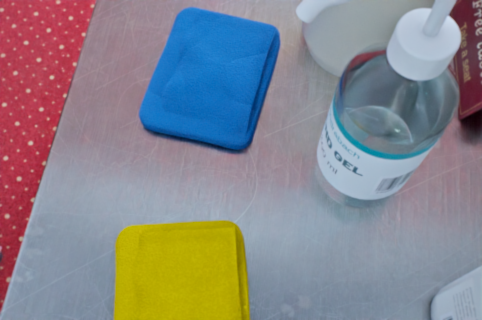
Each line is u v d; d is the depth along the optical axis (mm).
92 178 467
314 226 451
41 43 1629
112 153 476
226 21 508
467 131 484
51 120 1532
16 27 1651
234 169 470
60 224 452
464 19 507
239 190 463
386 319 423
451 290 376
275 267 438
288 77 505
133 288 418
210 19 508
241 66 485
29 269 438
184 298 408
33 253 443
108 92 499
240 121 465
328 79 504
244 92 474
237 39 501
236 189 463
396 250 443
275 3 537
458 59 504
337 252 443
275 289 431
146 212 456
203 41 498
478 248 444
